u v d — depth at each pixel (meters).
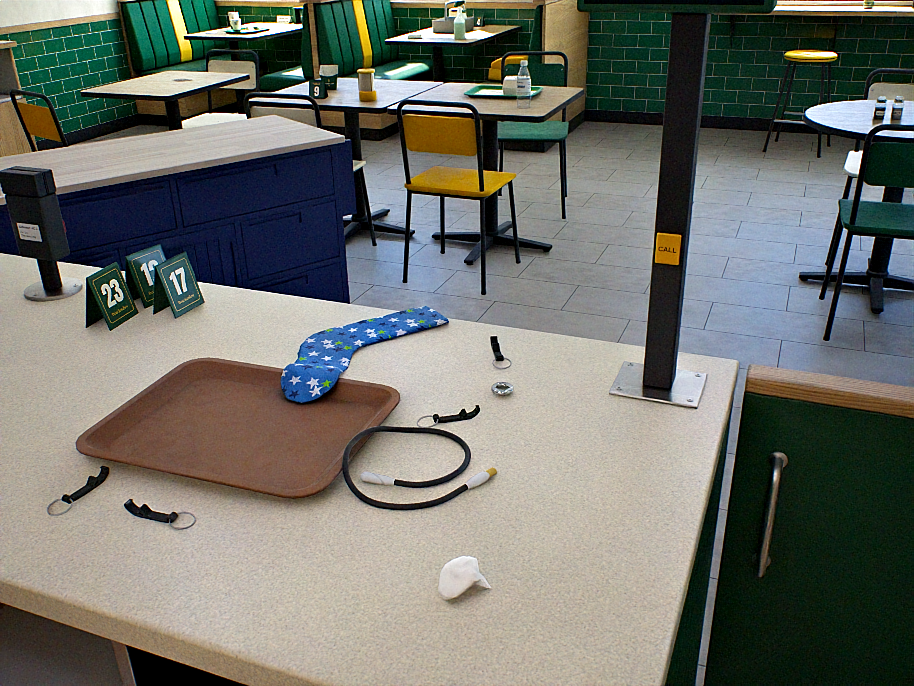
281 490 0.965
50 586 0.860
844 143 6.319
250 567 0.879
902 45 6.161
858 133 3.301
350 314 1.452
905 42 6.147
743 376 3.129
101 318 1.458
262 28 7.306
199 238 2.543
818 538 1.254
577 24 6.608
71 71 6.781
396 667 0.755
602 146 6.414
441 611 0.816
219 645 0.784
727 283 3.934
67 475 1.037
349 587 0.849
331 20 6.583
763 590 1.326
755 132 6.716
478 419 1.132
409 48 7.570
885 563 1.230
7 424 1.150
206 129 2.853
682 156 1.043
